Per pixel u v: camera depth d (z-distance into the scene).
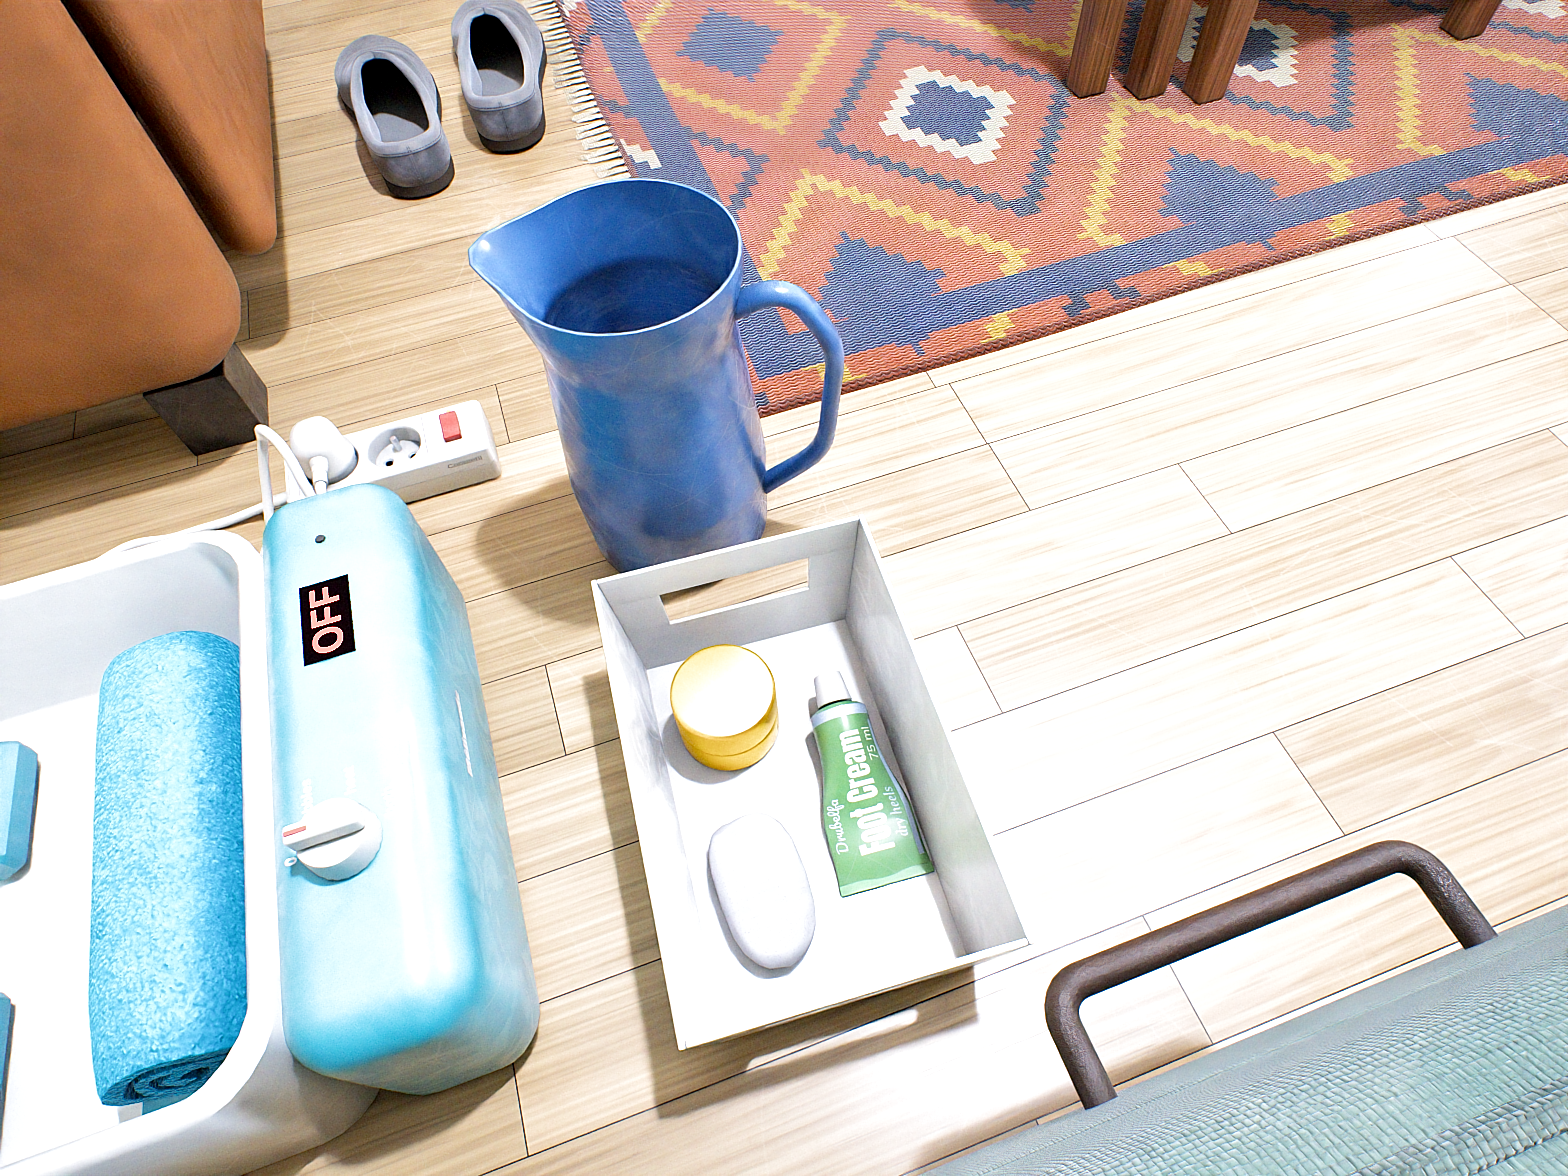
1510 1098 0.122
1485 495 0.674
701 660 0.567
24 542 0.715
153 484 0.741
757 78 1.018
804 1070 0.493
